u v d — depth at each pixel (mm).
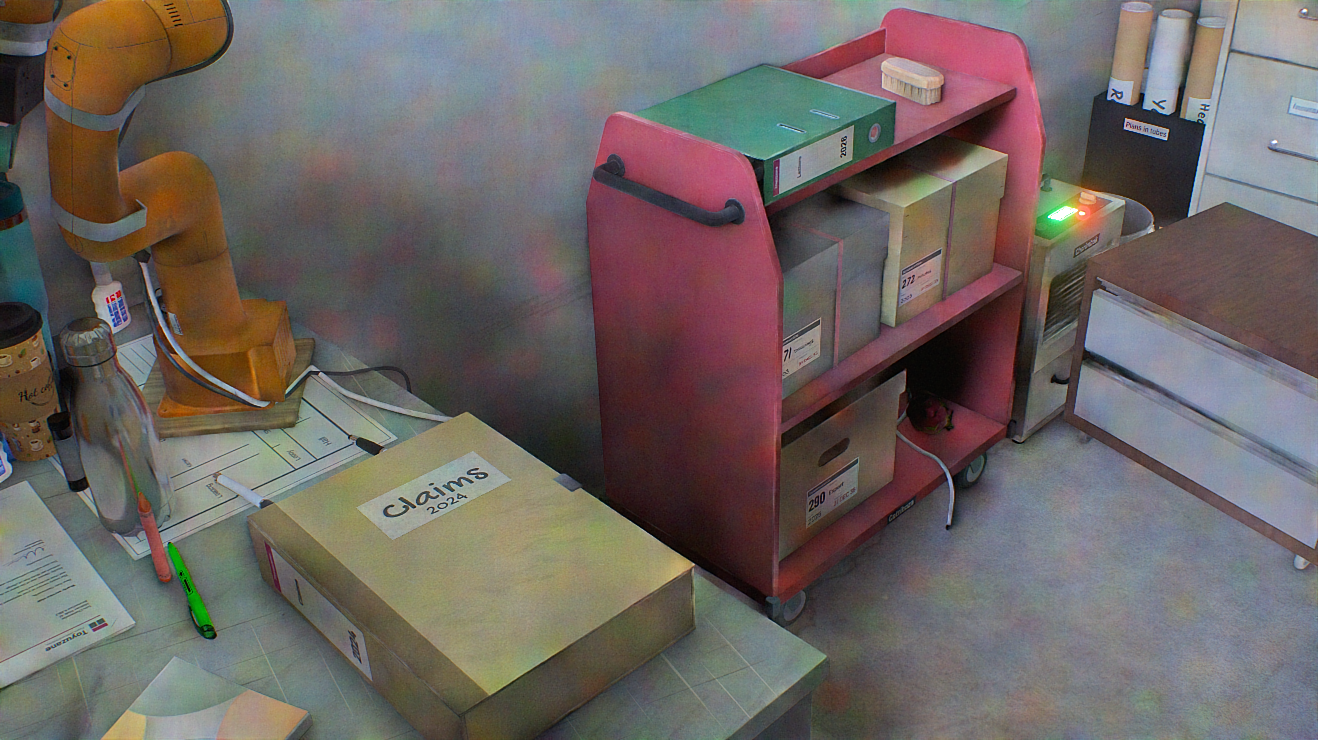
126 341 1632
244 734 1053
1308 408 2349
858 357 2257
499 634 1056
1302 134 3030
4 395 1354
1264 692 2248
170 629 1182
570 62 2121
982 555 2577
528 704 1037
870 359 2250
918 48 2475
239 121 1745
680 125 2041
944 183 2284
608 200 2154
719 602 1190
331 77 1820
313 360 1578
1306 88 2983
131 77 1191
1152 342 2597
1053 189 2838
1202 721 2197
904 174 2322
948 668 2320
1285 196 3119
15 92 1357
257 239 1829
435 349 2137
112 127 1204
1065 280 2720
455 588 1106
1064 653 2342
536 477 1236
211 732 1056
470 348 2192
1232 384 2469
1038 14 3109
